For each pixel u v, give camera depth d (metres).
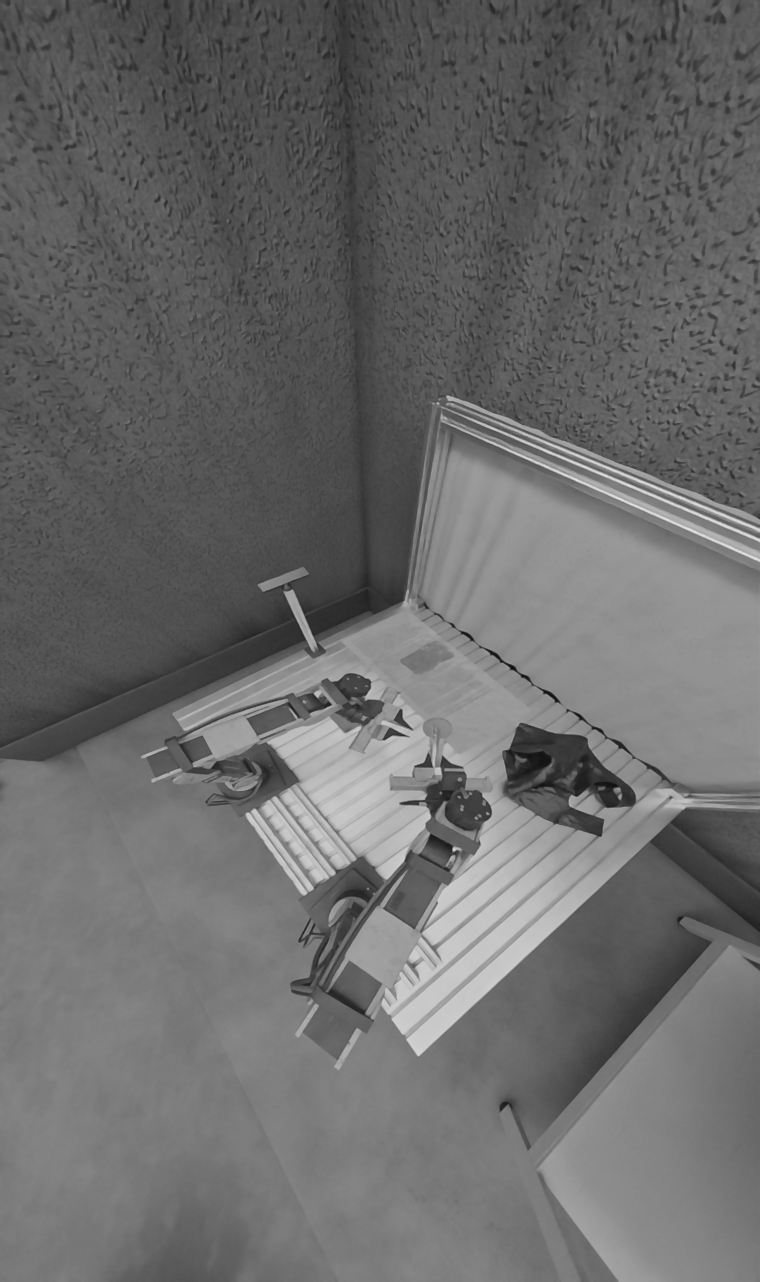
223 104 0.526
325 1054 1.167
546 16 0.393
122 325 0.659
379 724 0.702
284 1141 1.070
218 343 0.753
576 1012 1.217
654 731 0.903
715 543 0.485
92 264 0.584
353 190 0.659
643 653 0.760
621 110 0.397
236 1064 1.157
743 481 0.529
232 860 1.470
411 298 0.714
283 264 0.703
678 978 1.262
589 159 0.436
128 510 0.944
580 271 0.508
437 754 0.675
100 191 0.533
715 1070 0.992
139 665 1.501
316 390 0.938
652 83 0.373
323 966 0.481
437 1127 1.082
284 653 2.023
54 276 0.575
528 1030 1.194
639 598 0.678
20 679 1.231
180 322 0.696
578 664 0.933
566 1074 1.139
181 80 0.494
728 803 0.818
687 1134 0.931
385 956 0.426
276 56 0.516
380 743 1.053
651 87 0.375
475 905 0.839
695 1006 1.062
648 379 0.531
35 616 1.061
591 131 0.421
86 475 0.828
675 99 0.370
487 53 0.440
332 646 1.243
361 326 0.847
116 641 1.317
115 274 0.605
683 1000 1.069
